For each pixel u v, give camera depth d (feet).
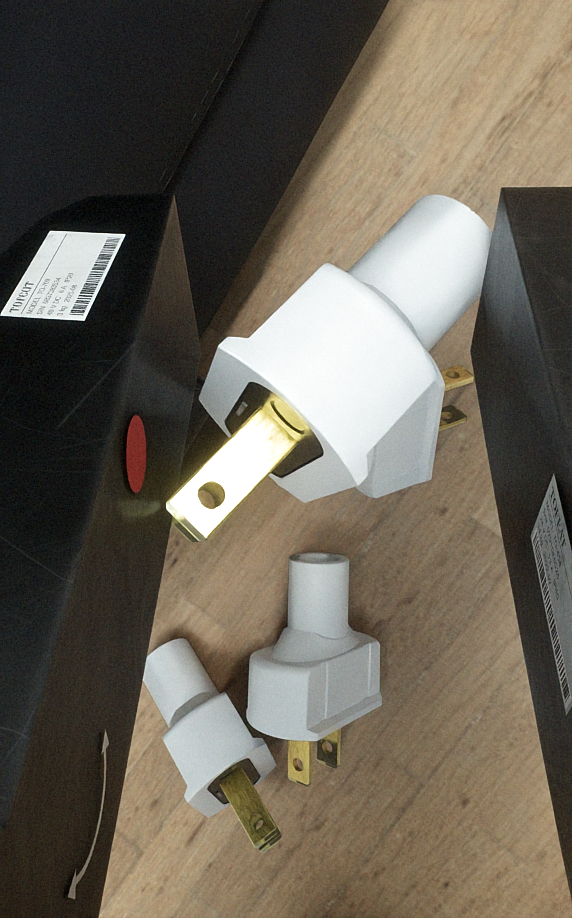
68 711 0.189
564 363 0.236
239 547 0.707
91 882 0.210
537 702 0.246
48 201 0.336
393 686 0.696
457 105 0.652
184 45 0.351
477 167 0.653
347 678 0.626
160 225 0.294
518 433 0.268
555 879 0.688
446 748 0.693
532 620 0.250
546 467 0.234
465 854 0.698
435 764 0.696
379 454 0.592
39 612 0.186
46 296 0.266
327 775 0.711
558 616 0.219
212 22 0.359
